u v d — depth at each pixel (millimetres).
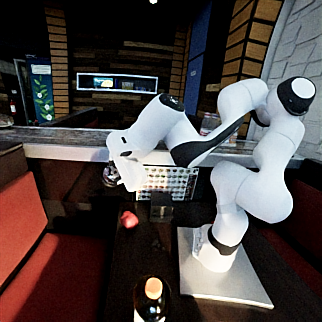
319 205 752
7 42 3482
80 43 2841
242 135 1552
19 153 622
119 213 748
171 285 439
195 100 2507
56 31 2627
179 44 3045
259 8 1105
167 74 3304
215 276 457
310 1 1000
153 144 400
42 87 3183
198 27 2337
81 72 3070
